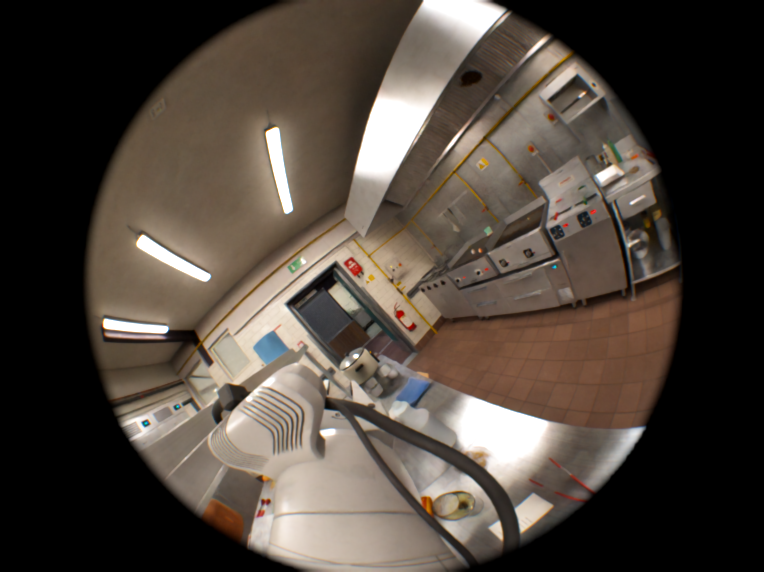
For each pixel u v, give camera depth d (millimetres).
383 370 1183
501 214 1886
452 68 486
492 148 1406
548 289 1256
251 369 2252
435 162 1984
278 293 2628
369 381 1134
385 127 1129
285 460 50
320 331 5910
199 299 1789
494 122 1164
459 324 2861
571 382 709
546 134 853
